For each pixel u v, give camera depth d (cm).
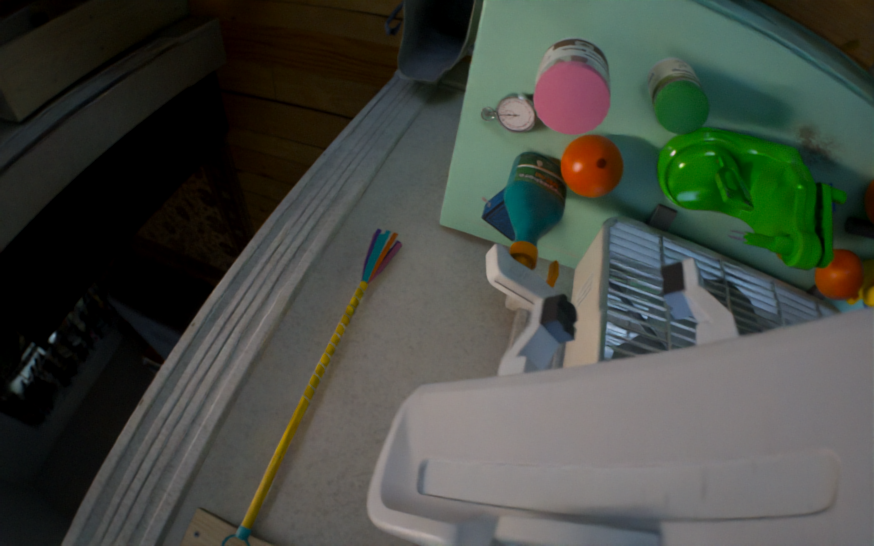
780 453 7.4
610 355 64.6
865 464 5.7
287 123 152.5
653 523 8.5
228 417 47.3
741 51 33.1
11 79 67.5
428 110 96.1
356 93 133.4
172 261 295.2
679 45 35.5
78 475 348.0
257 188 190.5
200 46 117.9
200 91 136.0
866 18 60.0
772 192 38.5
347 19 112.0
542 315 18.0
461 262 68.1
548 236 63.5
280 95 142.3
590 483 10.8
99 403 405.3
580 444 11.7
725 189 33.8
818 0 63.8
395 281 64.0
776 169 36.6
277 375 51.9
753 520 6.9
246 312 55.1
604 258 48.1
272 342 54.7
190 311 285.3
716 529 7.4
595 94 34.7
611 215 56.3
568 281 66.5
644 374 11.6
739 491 7.7
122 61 98.0
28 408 309.0
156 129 121.6
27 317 88.3
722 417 9.0
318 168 74.7
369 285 62.8
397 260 66.5
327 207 69.4
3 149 69.2
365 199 74.1
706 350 10.6
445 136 89.9
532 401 14.1
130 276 291.7
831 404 7.0
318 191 71.3
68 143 82.8
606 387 12.3
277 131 157.4
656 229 53.4
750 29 31.2
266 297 57.0
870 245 41.7
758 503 7.2
